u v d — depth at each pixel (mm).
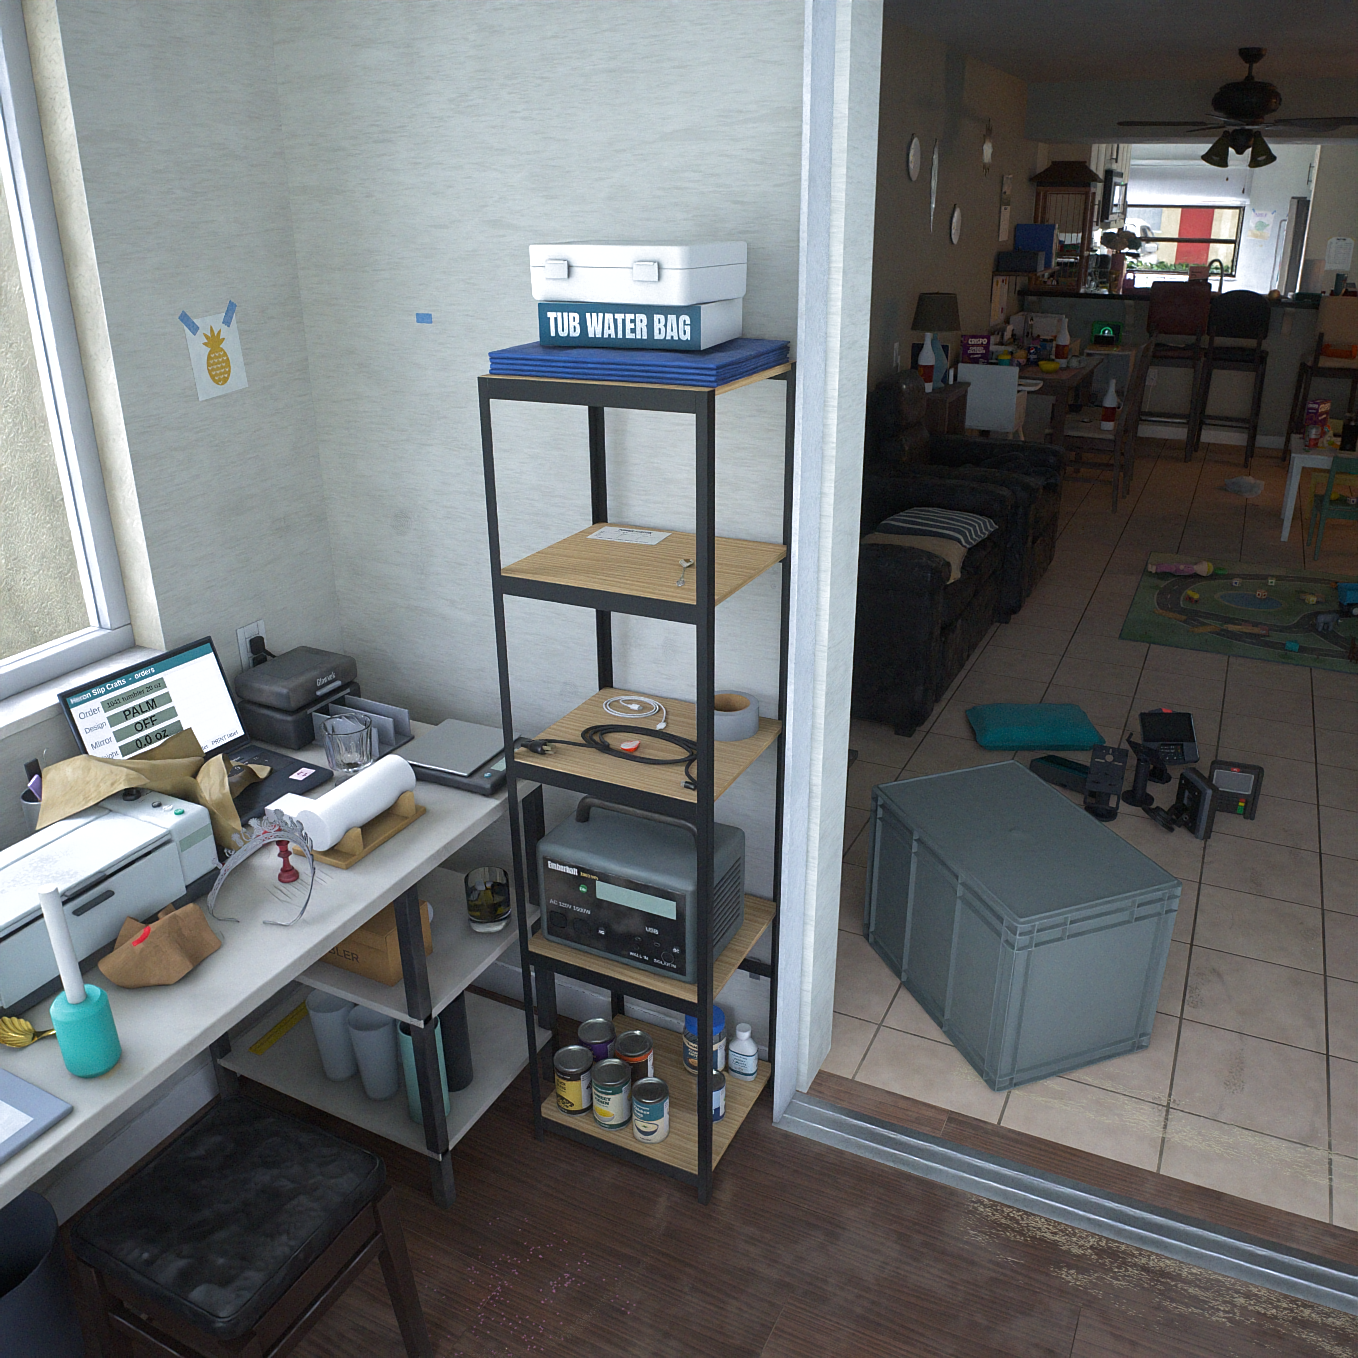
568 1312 1860
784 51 1639
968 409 6123
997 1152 2171
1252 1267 1902
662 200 1804
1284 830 3262
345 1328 1830
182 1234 1463
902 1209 2050
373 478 2275
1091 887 2259
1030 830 2468
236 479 2134
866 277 1823
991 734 3725
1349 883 2999
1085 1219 2012
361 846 1769
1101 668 4409
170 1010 1437
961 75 6145
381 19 1910
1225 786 3315
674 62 1717
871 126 1730
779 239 1742
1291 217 10414
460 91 1893
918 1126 2238
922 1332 1816
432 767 1986
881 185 5217
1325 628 4772
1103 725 3936
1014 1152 2169
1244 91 5667
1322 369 7256
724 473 1924
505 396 1646
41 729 1846
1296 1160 2125
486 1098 2132
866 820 3358
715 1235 2004
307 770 2016
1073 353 8100
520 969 2579
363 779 1819
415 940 1835
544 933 2030
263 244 2092
